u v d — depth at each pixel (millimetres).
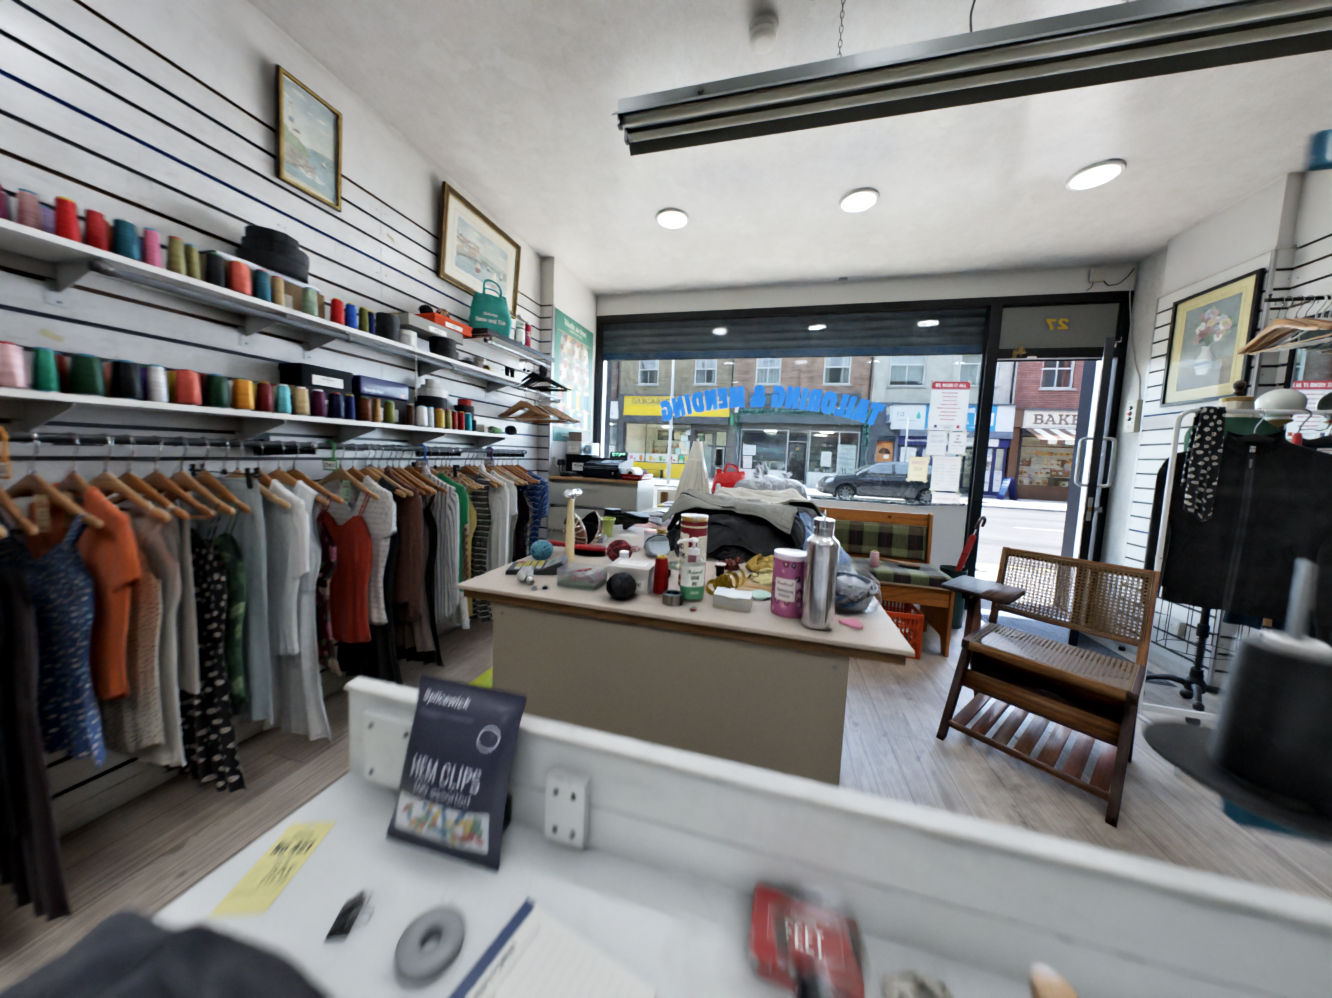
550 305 3472
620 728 1090
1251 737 292
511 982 349
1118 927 351
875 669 2447
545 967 360
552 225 2949
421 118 2032
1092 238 2814
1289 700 279
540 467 3575
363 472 1789
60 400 1037
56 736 1026
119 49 1244
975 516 3484
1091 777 1551
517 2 1484
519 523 2695
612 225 2915
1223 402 2043
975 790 1561
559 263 3503
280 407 1520
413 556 1814
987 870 374
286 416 1517
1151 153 2050
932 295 3476
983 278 3375
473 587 1149
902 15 1471
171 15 1342
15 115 1085
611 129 2049
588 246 3229
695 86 1397
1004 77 1224
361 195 1972
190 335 1432
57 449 1181
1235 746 299
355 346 1989
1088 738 1778
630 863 464
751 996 354
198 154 1423
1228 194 2321
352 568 1690
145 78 1306
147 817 1305
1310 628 1684
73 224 1060
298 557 1360
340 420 1706
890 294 3556
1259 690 290
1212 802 1554
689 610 1042
